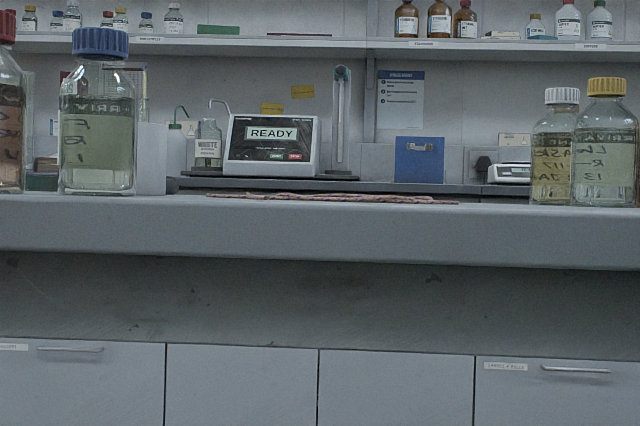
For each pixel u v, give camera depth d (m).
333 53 2.905
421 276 0.488
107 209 0.463
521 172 2.468
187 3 3.060
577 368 2.307
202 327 0.496
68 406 2.434
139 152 0.725
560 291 0.483
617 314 0.481
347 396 2.384
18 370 2.441
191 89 3.048
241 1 3.048
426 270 0.487
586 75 2.961
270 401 2.398
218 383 2.406
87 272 0.500
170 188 0.985
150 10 3.069
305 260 0.492
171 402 2.415
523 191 2.305
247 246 0.458
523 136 2.878
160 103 3.056
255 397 2.400
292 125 2.565
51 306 0.501
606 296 0.481
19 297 0.502
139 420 2.422
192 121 2.951
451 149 2.876
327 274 0.491
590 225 0.447
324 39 2.782
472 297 0.486
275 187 2.347
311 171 2.483
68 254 0.500
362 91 3.010
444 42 2.758
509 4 2.990
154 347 2.416
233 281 0.494
